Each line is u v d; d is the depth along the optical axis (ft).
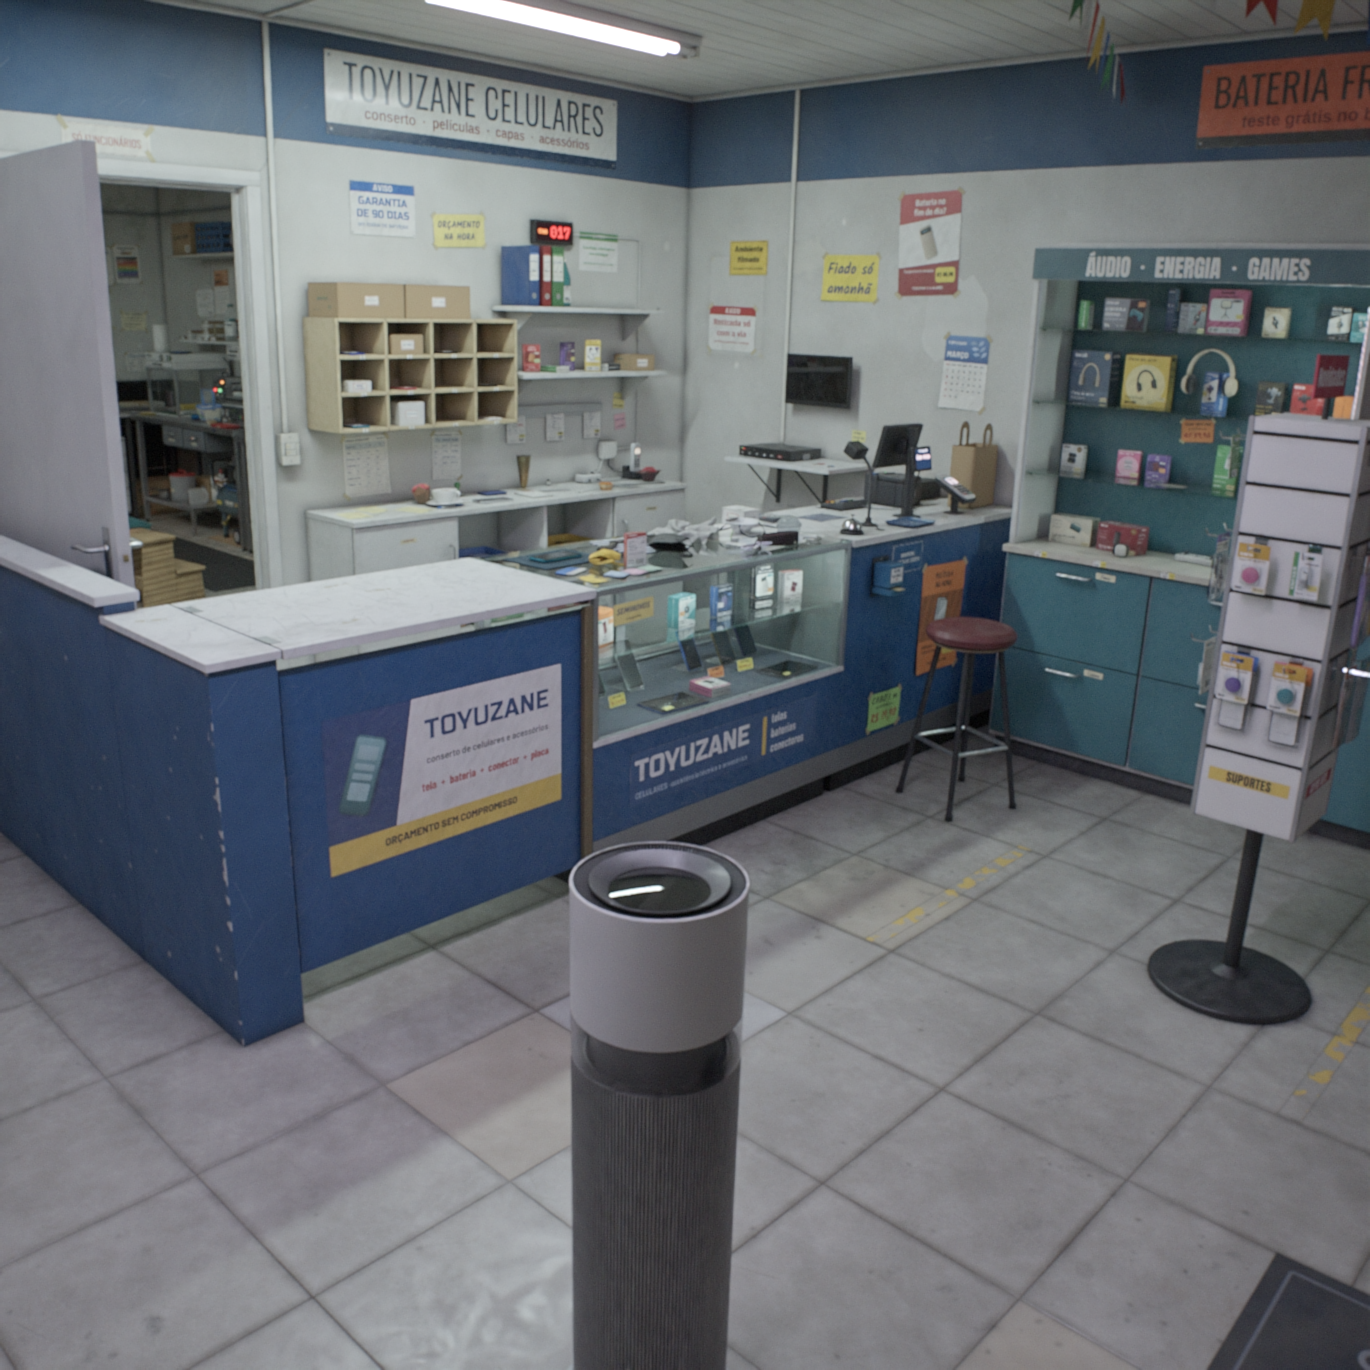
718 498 20.314
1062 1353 6.712
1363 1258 7.417
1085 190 15.055
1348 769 13.298
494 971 10.586
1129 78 14.395
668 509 19.036
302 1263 7.225
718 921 5.070
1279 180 13.482
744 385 19.464
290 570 15.822
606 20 13.643
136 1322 6.721
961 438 16.399
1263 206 13.658
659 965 5.029
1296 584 9.098
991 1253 7.467
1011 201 15.761
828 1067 9.349
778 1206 7.847
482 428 17.556
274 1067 9.126
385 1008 9.966
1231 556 9.523
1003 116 15.596
